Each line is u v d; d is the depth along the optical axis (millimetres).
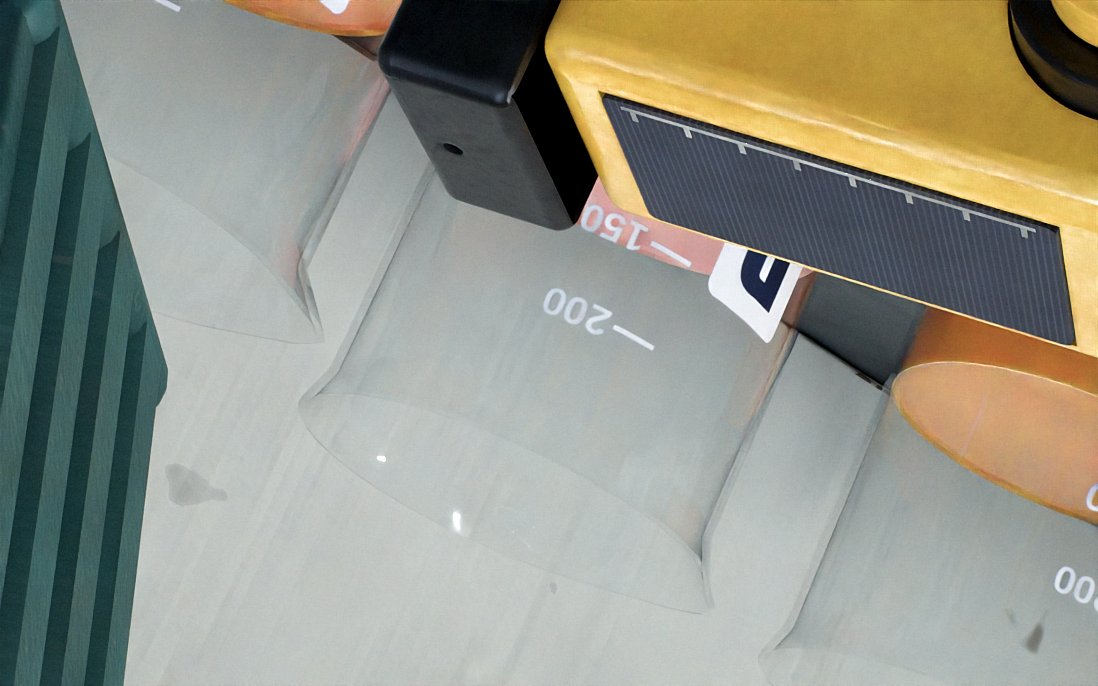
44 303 104
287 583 602
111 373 114
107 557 114
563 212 407
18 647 99
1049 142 356
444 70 381
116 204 116
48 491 104
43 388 105
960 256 377
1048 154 355
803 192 379
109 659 112
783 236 395
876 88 363
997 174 357
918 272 387
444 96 383
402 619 613
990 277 379
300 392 606
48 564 104
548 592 629
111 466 114
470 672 619
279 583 601
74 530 108
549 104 420
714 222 400
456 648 618
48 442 104
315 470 606
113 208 116
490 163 398
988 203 360
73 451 110
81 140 111
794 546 658
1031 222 359
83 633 108
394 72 384
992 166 357
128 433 118
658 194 400
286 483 603
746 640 650
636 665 637
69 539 108
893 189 367
